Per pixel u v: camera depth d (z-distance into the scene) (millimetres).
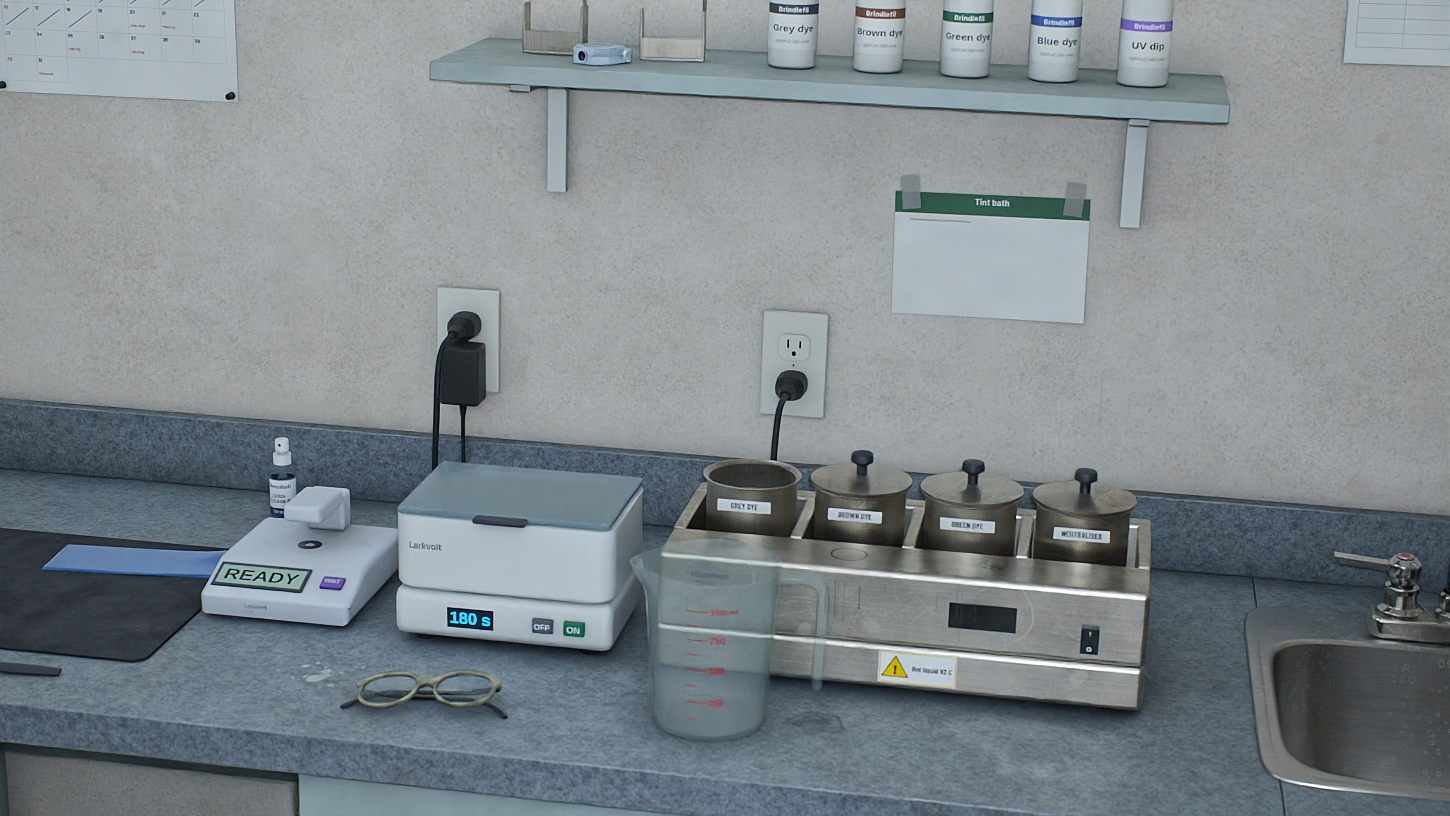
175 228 2484
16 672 2018
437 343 2465
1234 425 2332
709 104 2340
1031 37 2154
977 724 1976
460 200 2416
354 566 2182
